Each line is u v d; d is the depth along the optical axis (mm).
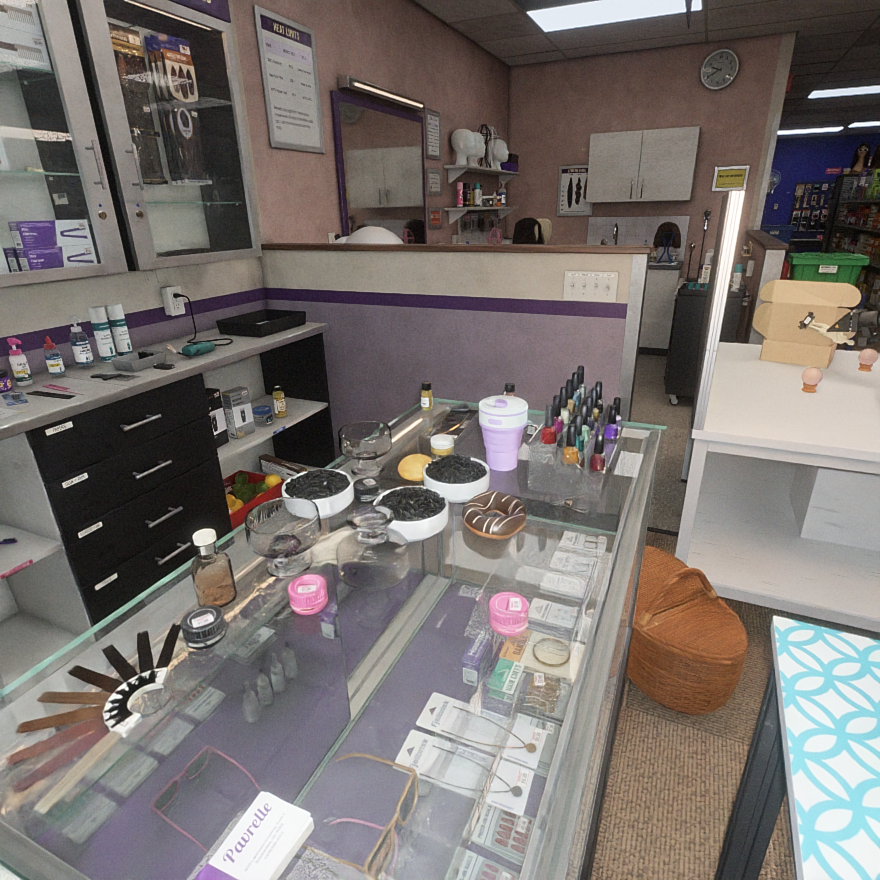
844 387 2033
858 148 9506
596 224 5770
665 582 1590
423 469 998
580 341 2298
